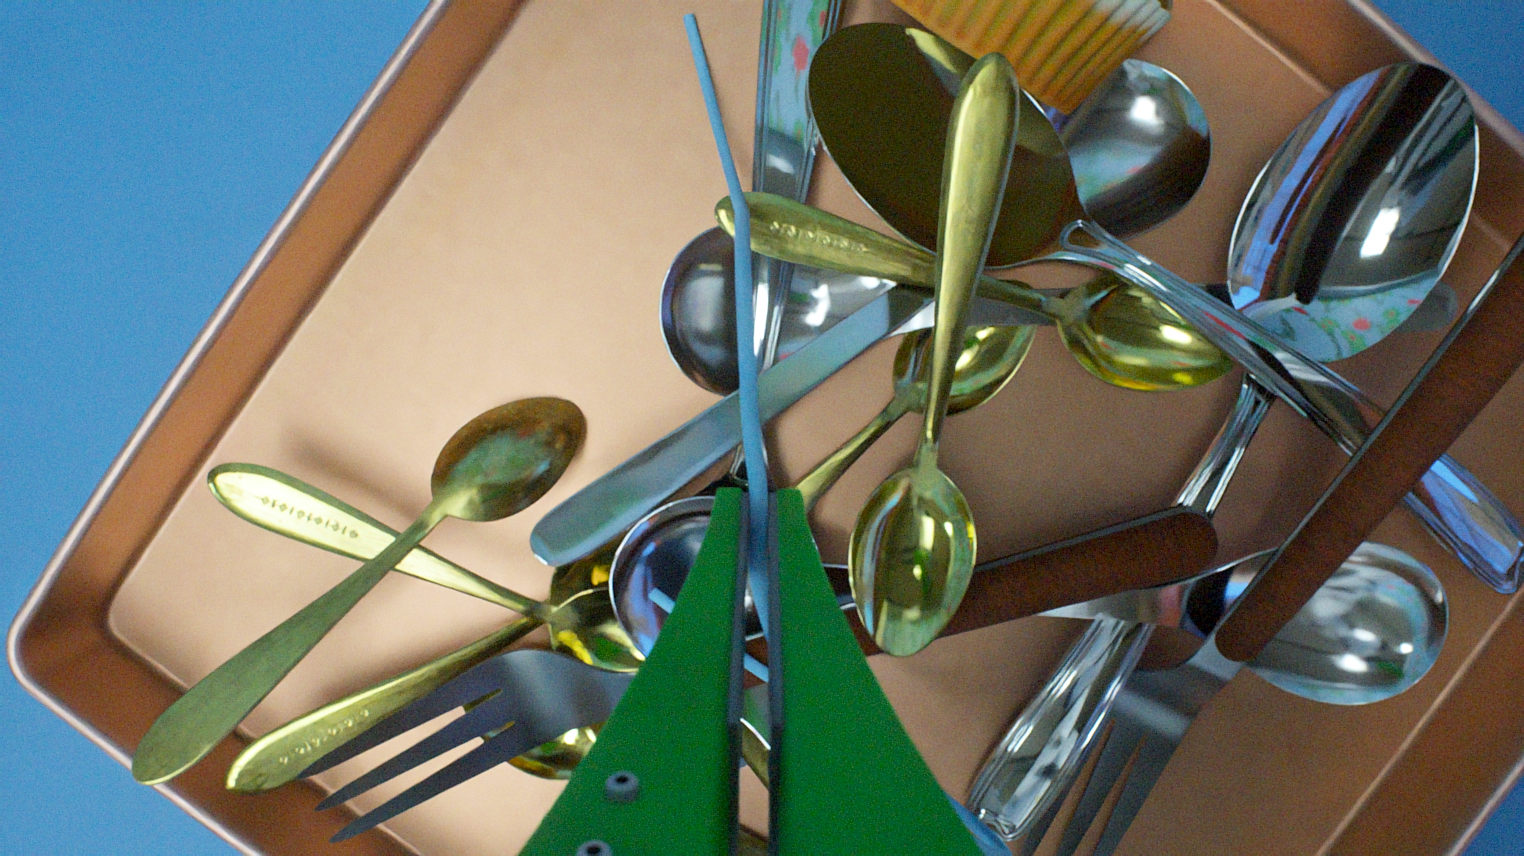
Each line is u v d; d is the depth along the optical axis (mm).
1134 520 240
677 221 267
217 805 246
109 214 266
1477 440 273
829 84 247
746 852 275
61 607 250
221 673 231
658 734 103
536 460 255
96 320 268
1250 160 267
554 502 272
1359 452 219
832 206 267
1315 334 250
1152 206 259
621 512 241
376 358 269
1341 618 250
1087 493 274
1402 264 245
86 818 278
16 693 275
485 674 250
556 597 266
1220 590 250
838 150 245
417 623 274
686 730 104
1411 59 232
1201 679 254
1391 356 272
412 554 249
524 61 263
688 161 266
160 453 246
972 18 211
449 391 270
